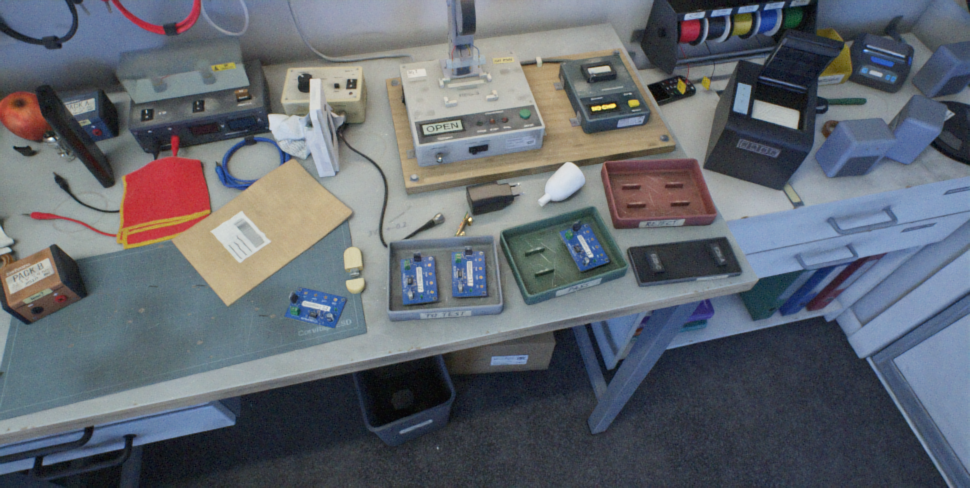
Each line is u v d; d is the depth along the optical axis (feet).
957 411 4.629
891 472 4.811
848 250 4.053
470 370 5.139
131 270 2.456
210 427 2.751
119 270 2.455
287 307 2.371
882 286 5.061
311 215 2.633
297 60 3.359
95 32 2.947
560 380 5.211
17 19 2.806
